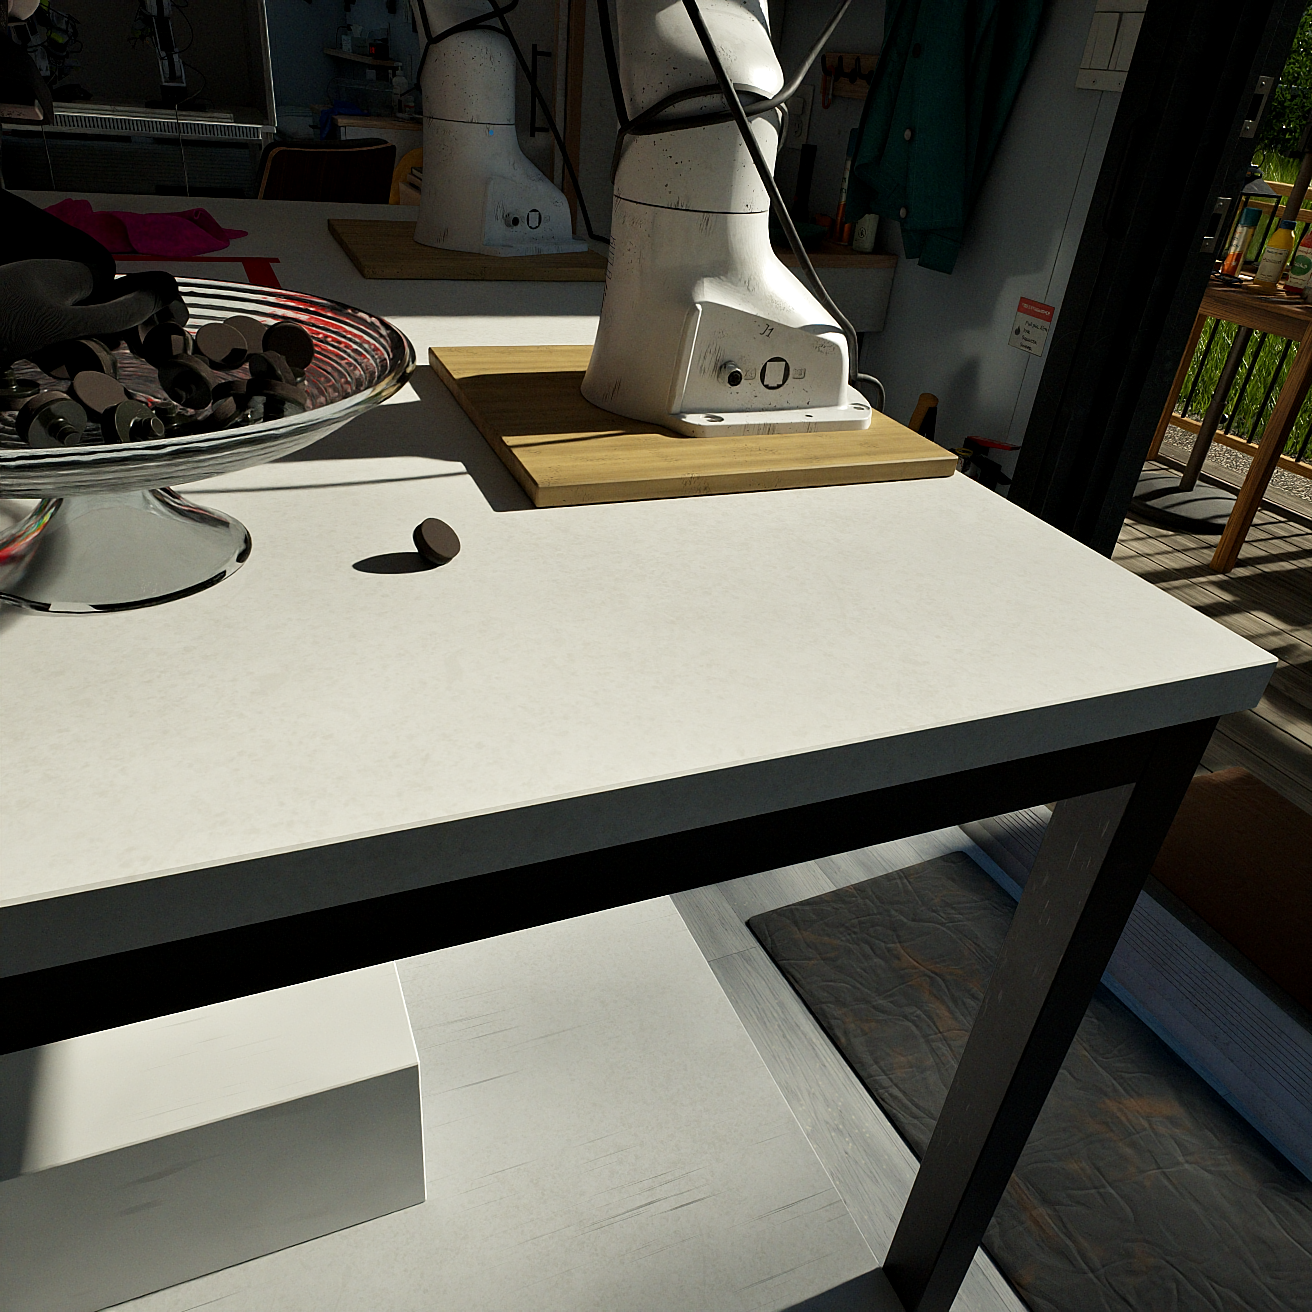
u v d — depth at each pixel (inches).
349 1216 33.72
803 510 25.18
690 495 25.26
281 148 81.33
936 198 58.71
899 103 57.60
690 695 17.37
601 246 81.72
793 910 61.36
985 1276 43.61
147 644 17.22
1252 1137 50.55
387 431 27.43
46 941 12.56
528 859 15.10
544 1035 41.33
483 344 36.16
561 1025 41.82
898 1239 33.24
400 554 21.05
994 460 65.52
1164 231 52.03
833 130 75.50
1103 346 54.89
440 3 44.63
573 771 15.25
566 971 44.29
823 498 26.02
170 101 142.47
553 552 21.79
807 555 22.85
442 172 47.00
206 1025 31.63
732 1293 33.30
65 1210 28.44
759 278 27.21
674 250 26.36
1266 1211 47.18
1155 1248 45.17
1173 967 60.15
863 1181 46.87
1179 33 47.53
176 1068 30.26
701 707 17.07
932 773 17.93
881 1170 47.43
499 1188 35.64
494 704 16.60
